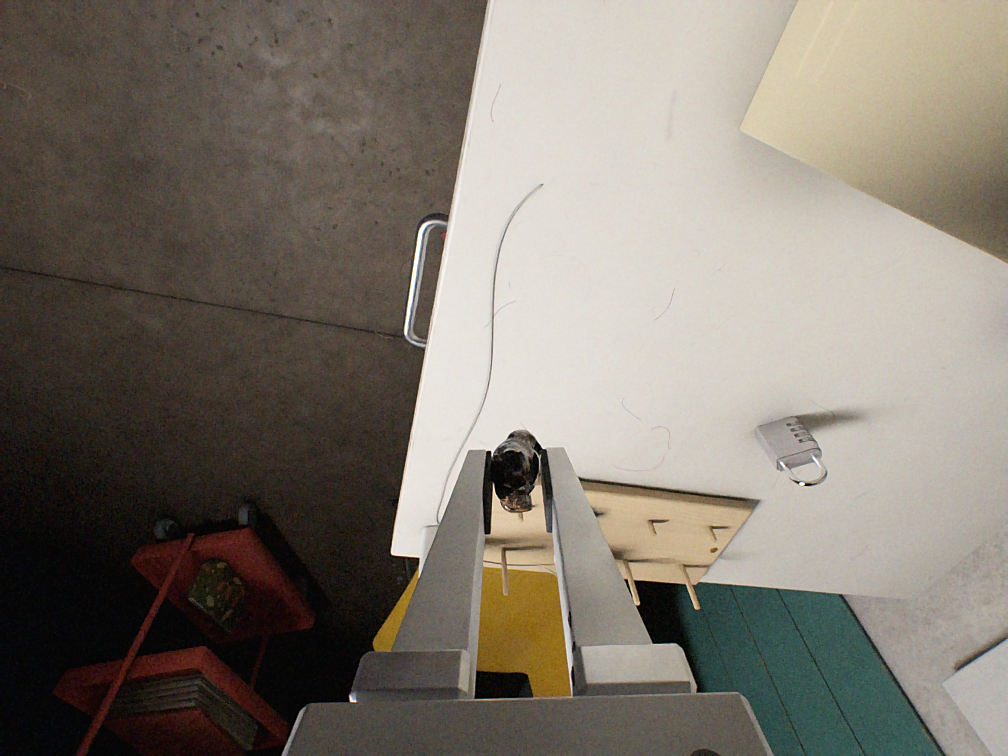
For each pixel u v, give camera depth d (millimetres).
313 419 1346
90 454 1362
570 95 297
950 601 681
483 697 2372
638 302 381
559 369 411
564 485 176
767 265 370
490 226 339
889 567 619
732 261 366
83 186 979
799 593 909
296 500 1519
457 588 130
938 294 395
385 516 1588
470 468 189
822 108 247
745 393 440
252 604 1641
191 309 1140
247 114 927
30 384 1224
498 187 325
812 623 873
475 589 137
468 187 324
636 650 107
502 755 81
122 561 1626
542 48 283
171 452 1378
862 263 375
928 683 693
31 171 959
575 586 130
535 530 506
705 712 87
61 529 1521
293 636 1953
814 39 259
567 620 131
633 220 344
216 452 1389
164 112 917
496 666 1263
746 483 509
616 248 354
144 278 1091
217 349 1204
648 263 363
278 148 963
